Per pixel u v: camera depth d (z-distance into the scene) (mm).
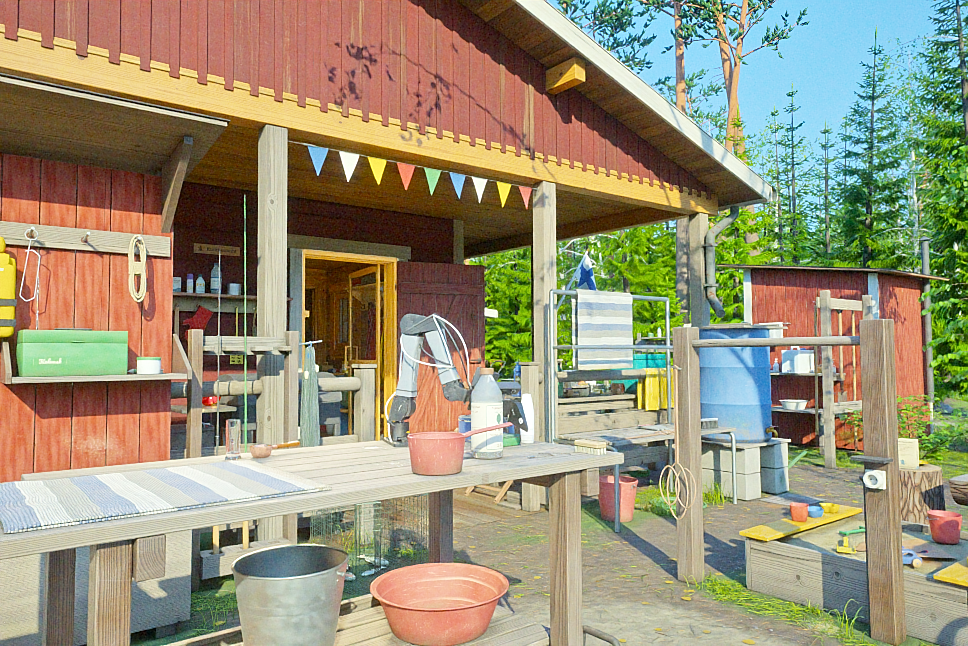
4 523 1154
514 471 1703
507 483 5198
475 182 4697
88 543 1138
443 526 2309
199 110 3547
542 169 4988
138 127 2886
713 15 20042
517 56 4869
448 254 7175
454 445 1612
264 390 3683
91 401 3042
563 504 1851
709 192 6237
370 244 6568
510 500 5063
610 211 6846
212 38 3584
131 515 1213
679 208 5998
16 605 2430
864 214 22572
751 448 5216
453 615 1807
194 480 1517
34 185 2947
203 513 1250
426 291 6747
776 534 3195
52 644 1625
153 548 1197
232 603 3083
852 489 5600
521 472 1716
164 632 2734
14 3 3055
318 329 9327
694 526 3326
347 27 4053
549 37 4713
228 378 4065
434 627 1813
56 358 2761
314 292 9357
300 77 3859
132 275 3058
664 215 6476
